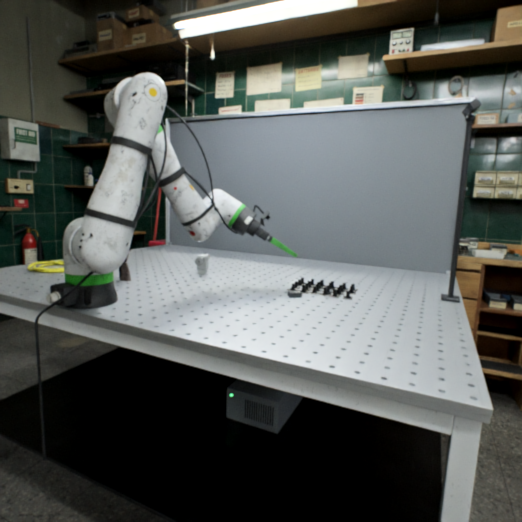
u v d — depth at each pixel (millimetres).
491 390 2271
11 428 1376
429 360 773
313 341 858
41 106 3280
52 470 1483
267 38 2708
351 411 1582
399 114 1784
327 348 820
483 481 1510
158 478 1161
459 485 637
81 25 3561
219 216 1296
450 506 647
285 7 2197
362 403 695
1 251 3085
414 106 1752
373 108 1828
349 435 1416
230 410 1492
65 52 3339
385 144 1828
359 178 1901
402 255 1854
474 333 2055
